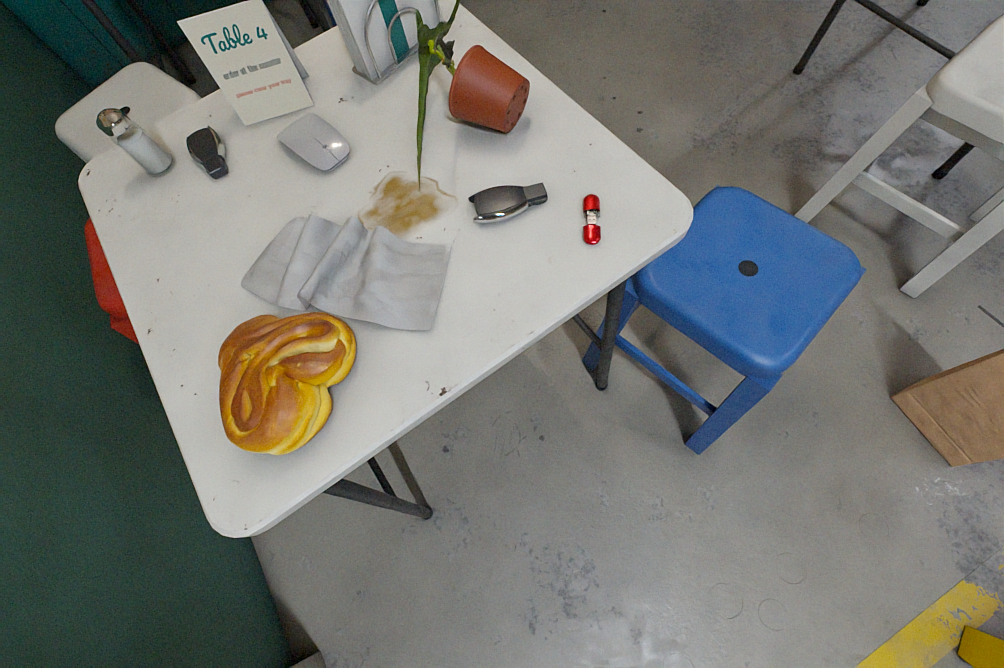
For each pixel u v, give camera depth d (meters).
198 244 0.565
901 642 0.910
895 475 1.024
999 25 0.906
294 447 0.429
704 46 1.593
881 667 0.899
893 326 1.152
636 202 0.520
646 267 0.787
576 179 0.542
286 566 1.088
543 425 1.150
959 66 0.878
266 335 0.451
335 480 0.450
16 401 0.760
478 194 0.529
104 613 0.691
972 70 0.873
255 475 0.446
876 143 1.017
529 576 1.025
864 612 0.935
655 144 1.452
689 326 0.755
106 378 0.983
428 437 1.170
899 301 1.175
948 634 0.907
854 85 1.457
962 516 0.981
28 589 0.617
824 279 0.744
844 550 0.980
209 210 0.585
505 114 0.533
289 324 0.460
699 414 1.120
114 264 0.567
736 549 1.002
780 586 0.968
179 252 0.564
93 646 0.650
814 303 0.730
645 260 0.497
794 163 1.369
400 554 1.071
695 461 1.080
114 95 1.124
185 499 0.990
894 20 1.206
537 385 1.192
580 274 0.493
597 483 1.085
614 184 0.533
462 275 0.508
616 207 0.521
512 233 0.522
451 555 1.059
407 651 0.995
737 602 0.965
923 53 1.477
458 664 0.976
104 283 0.899
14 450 0.709
